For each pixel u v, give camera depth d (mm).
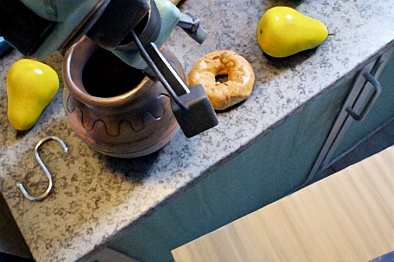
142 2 247
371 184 508
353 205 501
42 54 155
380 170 514
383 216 493
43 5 134
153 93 445
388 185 506
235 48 602
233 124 557
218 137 552
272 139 689
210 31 617
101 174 547
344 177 515
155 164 546
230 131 553
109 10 238
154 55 273
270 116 556
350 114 807
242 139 547
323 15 609
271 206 510
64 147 560
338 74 570
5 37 152
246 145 556
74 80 430
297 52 590
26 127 565
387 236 484
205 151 546
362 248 481
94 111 443
